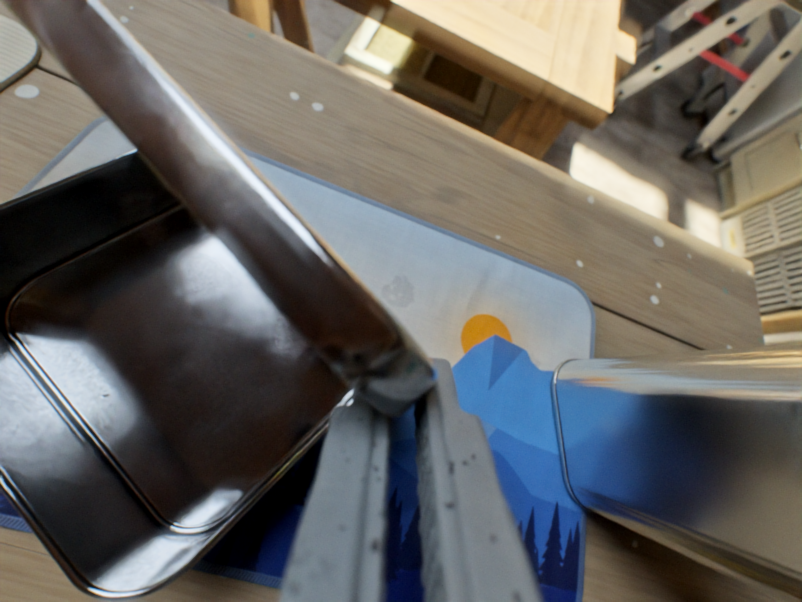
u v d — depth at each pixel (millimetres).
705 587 178
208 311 156
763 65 1328
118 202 144
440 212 220
